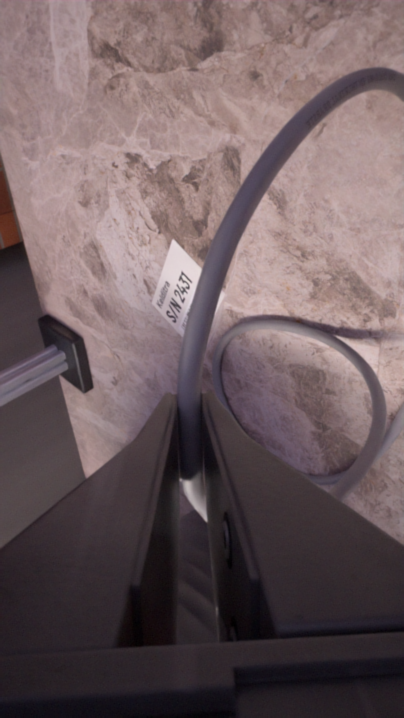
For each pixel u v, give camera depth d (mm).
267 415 337
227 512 81
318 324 271
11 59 361
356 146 213
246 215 118
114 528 72
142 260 358
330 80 208
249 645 52
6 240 1664
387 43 188
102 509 77
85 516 75
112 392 492
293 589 59
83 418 577
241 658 50
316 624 55
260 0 214
